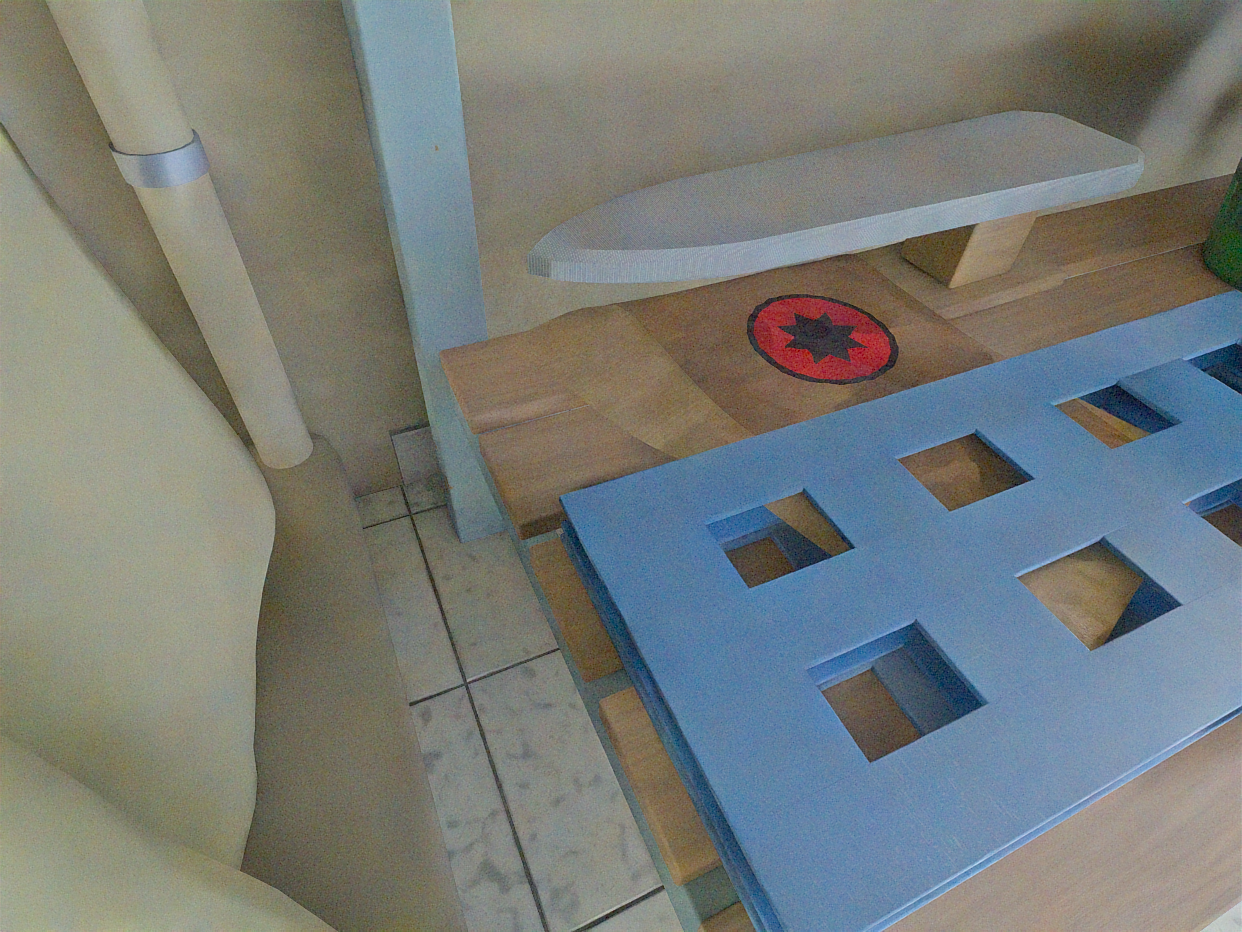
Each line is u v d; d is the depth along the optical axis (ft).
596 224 1.361
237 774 1.153
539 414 1.567
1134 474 1.272
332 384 1.980
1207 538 1.172
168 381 1.063
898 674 1.092
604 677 1.144
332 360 1.930
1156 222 2.267
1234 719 1.077
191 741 0.994
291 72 1.442
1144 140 2.767
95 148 1.394
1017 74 2.267
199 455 1.083
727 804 0.847
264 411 1.721
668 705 0.935
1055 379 1.462
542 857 1.578
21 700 0.719
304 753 1.347
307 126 1.521
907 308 1.760
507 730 1.777
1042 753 0.905
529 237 1.926
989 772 0.885
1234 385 1.652
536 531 1.328
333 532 1.736
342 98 1.512
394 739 1.404
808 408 1.471
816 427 1.330
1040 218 2.257
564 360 1.637
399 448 2.218
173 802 0.954
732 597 1.055
